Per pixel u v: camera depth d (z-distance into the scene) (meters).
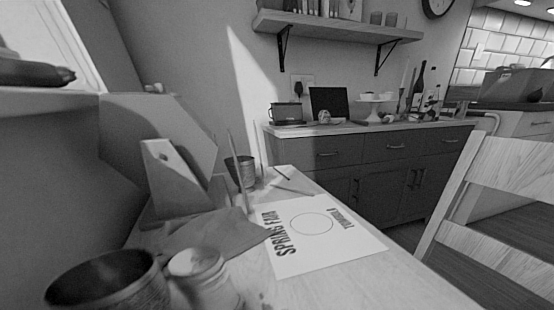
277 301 0.272
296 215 0.469
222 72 0.997
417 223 1.896
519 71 1.244
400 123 1.179
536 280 0.436
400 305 0.267
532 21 1.550
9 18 0.434
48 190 0.279
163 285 0.215
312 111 1.146
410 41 1.140
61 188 0.301
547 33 1.671
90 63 0.509
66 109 0.303
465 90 1.637
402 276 0.310
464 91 1.638
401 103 1.486
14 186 0.236
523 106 1.223
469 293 1.218
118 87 0.629
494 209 1.957
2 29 0.437
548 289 0.422
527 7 1.356
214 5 0.870
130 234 0.407
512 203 2.052
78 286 0.199
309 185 0.632
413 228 1.824
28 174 0.257
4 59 0.312
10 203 0.226
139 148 0.371
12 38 0.448
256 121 1.172
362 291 0.286
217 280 0.200
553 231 1.779
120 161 0.370
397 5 1.142
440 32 1.321
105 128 0.340
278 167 0.796
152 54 0.875
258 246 0.373
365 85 1.311
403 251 0.361
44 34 0.461
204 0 0.852
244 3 0.902
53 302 0.172
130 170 0.383
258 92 1.100
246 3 0.905
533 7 1.357
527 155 0.406
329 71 1.184
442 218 0.565
